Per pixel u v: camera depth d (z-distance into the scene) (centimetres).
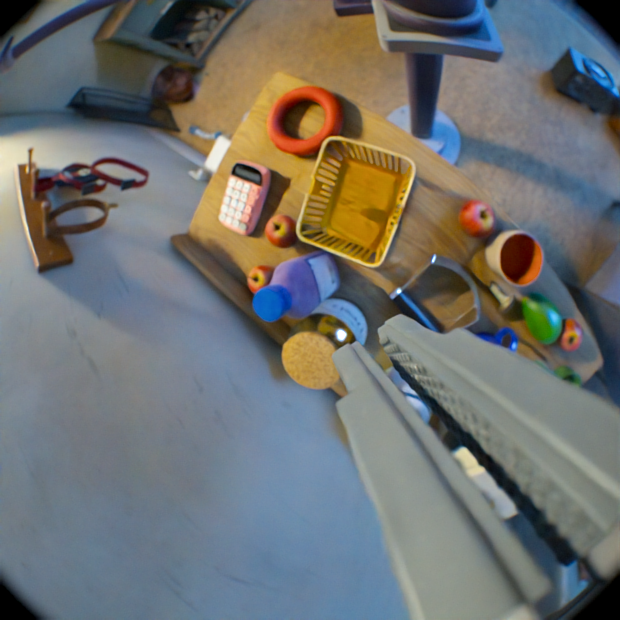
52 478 13.7
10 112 39.7
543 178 74.8
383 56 82.6
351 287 47.4
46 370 21.3
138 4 39.4
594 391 84.3
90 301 33.0
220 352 43.7
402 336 7.6
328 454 39.7
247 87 112.5
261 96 40.8
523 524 75.5
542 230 83.4
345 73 93.3
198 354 40.5
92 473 17.8
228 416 35.4
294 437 39.0
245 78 110.6
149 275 45.9
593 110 39.5
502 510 26.3
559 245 80.9
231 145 46.8
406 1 11.0
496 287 35.6
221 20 88.5
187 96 123.6
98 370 27.2
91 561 9.8
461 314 40.9
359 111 36.2
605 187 55.7
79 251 37.4
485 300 38.4
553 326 28.7
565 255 80.6
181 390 33.9
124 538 14.6
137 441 24.5
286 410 42.4
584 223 70.0
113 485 18.6
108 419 23.8
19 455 12.0
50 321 25.6
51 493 12.4
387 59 82.7
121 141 91.4
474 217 30.5
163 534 17.8
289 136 42.2
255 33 95.8
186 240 55.9
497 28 46.6
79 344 27.3
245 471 30.1
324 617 15.9
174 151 120.4
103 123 100.4
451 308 41.4
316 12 79.5
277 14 85.8
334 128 36.6
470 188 33.9
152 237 54.9
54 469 14.6
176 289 48.0
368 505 34.7
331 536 27.6
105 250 42.3
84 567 8.6
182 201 77.9
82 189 42.0
